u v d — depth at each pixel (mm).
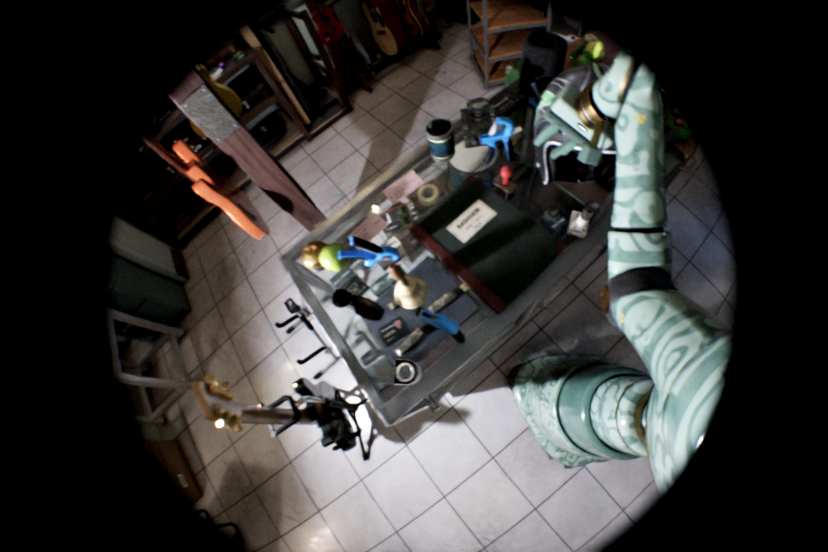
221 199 918
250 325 1771
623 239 327
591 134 396
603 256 1482
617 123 315
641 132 291
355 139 2134
